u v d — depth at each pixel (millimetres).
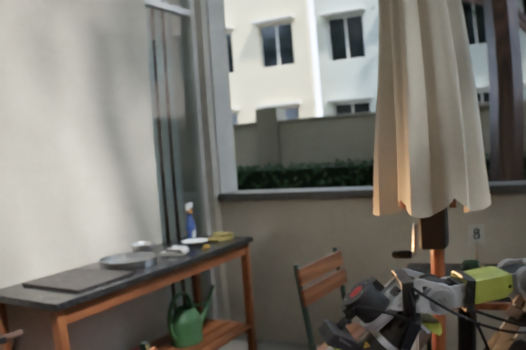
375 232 3290
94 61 2757
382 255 3278
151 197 3125
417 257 3180
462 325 2084
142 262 2484
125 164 2942
